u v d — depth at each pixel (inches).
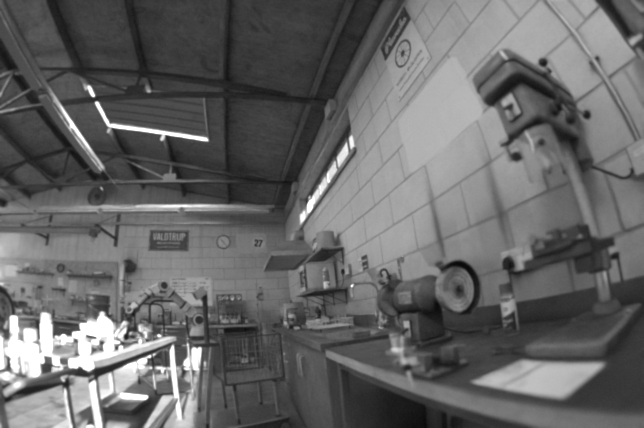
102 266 186.20
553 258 18.26
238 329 208.42
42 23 63.30
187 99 127.28
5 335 68.11
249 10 79.91
